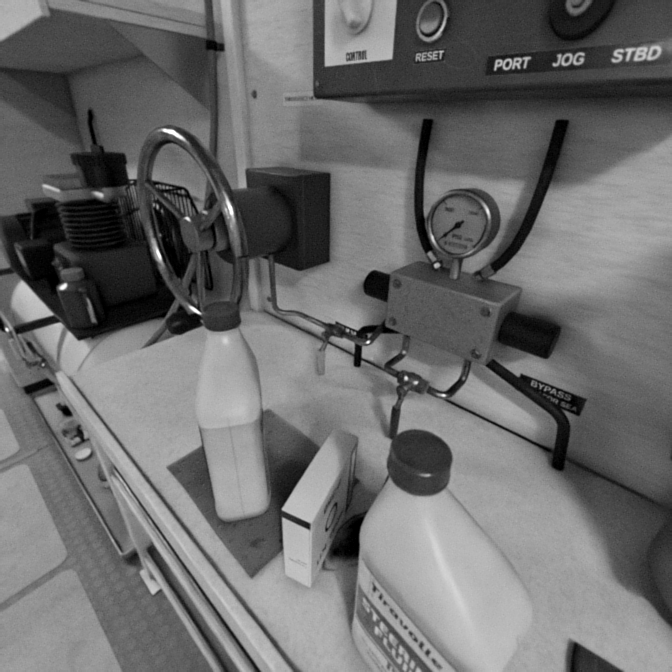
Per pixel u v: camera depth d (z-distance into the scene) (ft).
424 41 1.185
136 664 2.644
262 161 2.426
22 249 3.199
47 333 3.367
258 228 1.886
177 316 1.890
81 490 3.895
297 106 2.072
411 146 1.706
